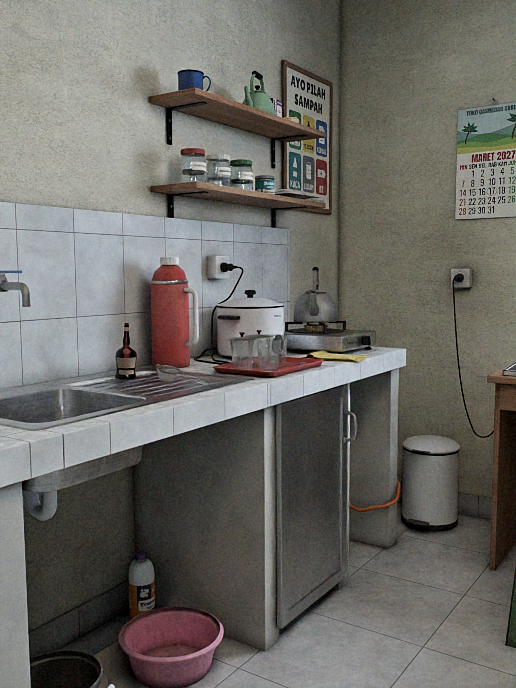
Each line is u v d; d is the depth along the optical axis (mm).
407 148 3186
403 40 3149
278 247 2945
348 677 1910
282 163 2947
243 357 2424
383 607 2307
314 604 2331
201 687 1868
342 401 2334
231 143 2648
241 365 2233
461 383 3011
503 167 2947
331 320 2651
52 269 1959
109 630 2169
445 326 3160
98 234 2096
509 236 2964
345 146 3361
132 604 2154
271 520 2031
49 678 1686
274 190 2654
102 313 2127
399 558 2701
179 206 2417
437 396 3211
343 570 2410
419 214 3182
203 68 2484
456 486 3012
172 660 1810
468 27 2982
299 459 2126
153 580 2170
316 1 3121
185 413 1627
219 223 2593
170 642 2074
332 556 2350
